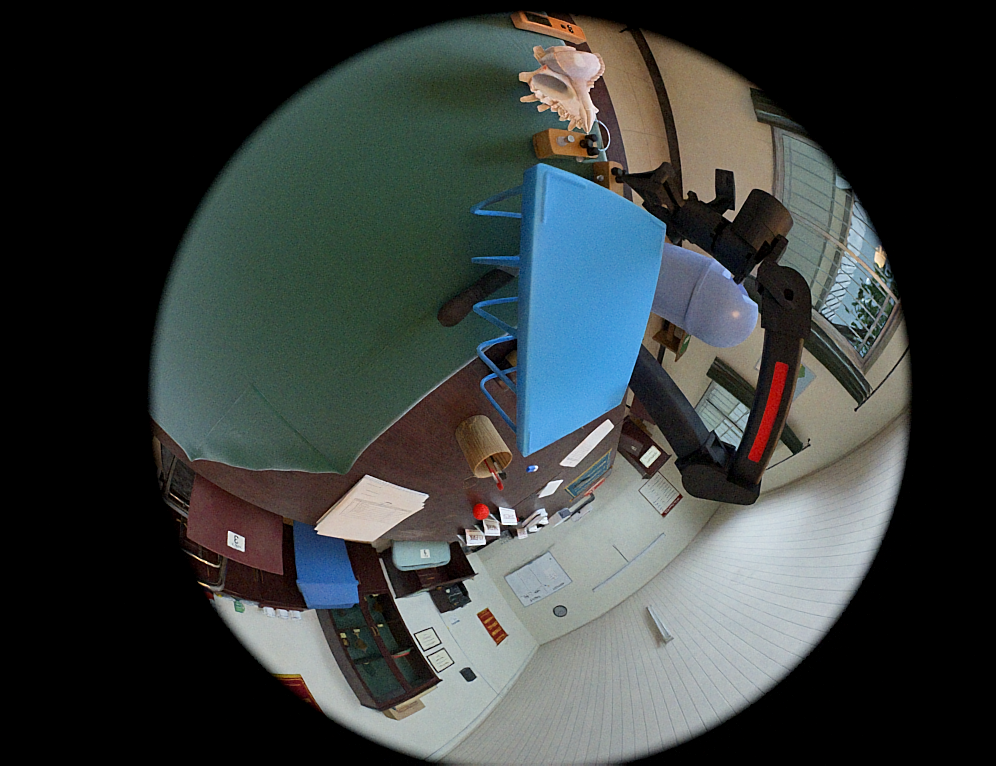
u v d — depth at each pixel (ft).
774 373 0.419
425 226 0.601
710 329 2.506
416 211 0.541
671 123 1.590
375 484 1.196
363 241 0.499
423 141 0.342
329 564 2.501
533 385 0.563
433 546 3.265
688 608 4.194
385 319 0.743
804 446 3.213
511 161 0.554
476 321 1.009
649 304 0.690
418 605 5.938
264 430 0.523
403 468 1.321
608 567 11.036
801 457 3.562
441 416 1.255
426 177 0.463
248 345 0.340
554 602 10.452
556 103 0.308
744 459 0.556
